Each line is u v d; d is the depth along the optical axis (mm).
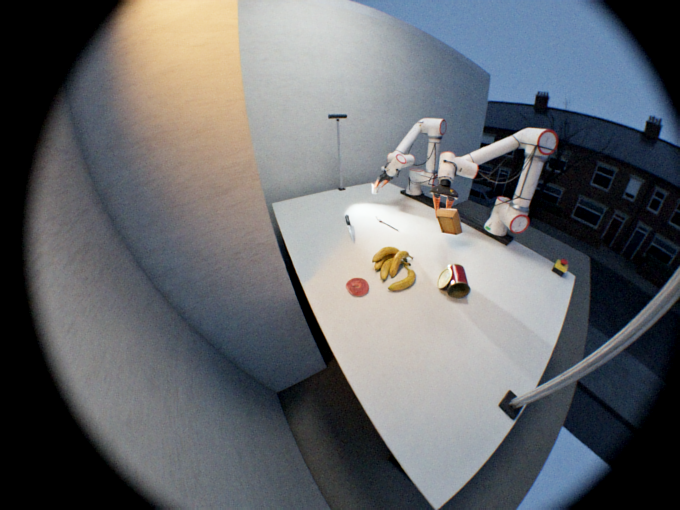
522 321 534
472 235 1046
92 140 147
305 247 957
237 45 242
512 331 508
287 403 931
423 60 1688
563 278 683
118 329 183
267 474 337
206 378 405
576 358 921
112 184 212
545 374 912
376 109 1746
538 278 705
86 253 151
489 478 479
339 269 813
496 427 284
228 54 243
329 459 670
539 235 2643
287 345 792
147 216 290
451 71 1969
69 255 112
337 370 1148
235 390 531
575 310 1315
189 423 234
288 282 627
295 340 807
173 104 233
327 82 1359
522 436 622
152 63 164
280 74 1133
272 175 1524
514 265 797
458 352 478
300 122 1430
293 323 742
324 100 1435
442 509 396
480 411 328
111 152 187
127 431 92
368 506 453
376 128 1864
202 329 496
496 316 569
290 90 1244
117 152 197
